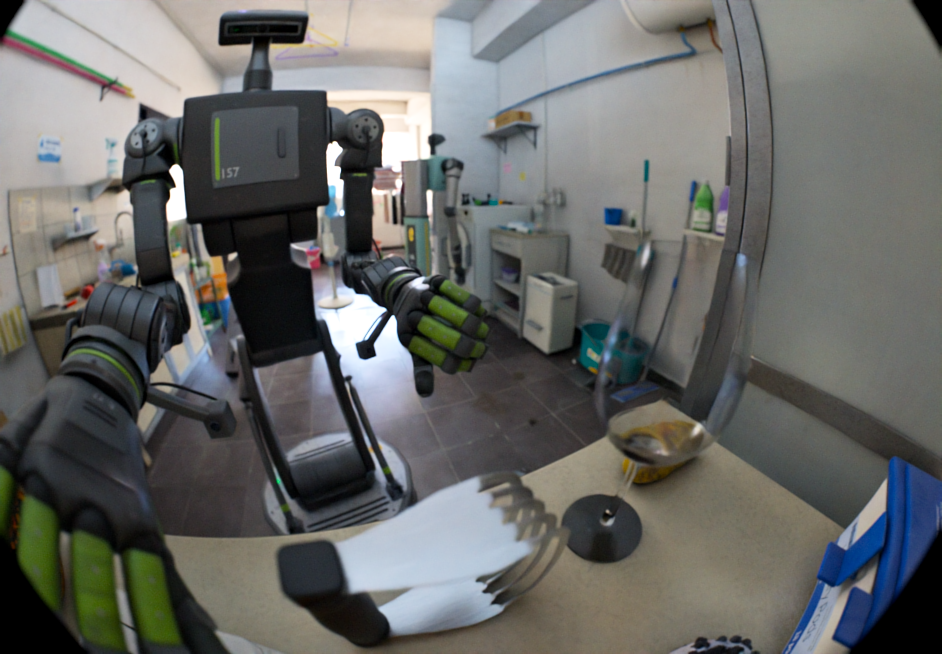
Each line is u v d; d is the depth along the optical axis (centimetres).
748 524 14.0
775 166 20.0
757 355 24.7
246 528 71.4
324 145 49.7
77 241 74.9
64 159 54.2
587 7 147.6
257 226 49.5
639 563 14.5
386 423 140.6
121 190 112.0
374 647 9.4
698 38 92.5
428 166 216.2
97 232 92.9
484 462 117.6
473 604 12.9
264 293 61.0
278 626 9.1
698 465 22.3
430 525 10.6
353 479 76.1
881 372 10.0
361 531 18.6
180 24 121.1
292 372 178.9
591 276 208.0
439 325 25.9
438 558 9.0
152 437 90.7
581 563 15.6
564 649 9.2
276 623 9.2
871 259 11.5
